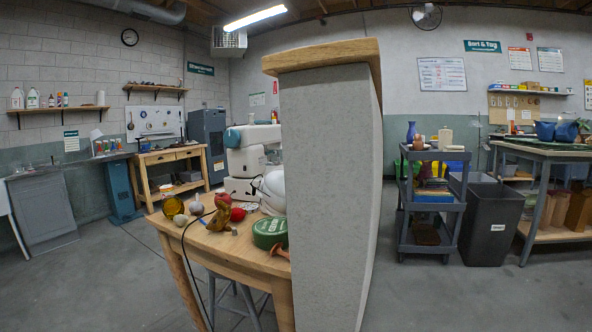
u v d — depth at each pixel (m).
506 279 0.771
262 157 0.796
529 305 0.524
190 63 3.665
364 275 0.252
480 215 0.956
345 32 3.448
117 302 0.888
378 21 3.124
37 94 1.323
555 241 0.658
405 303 0.910
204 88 4.095
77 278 0.984
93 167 2.118
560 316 0.361
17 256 0.942
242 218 0.596
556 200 0.746
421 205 1.153
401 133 3.359
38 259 1.025
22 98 1.104
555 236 0.665
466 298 0.782
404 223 1.233
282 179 0.557
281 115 0.269
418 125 3.193
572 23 1.228
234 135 0.704
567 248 0.699
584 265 0.492
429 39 2.783
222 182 4.291
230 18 3.288
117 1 1.603
